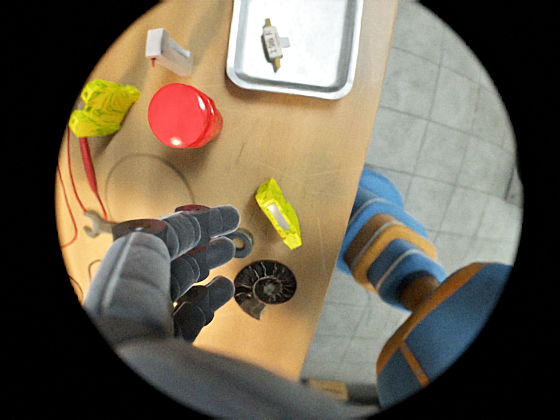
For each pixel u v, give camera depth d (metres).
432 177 1.192
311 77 0.229
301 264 0.297
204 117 0.160
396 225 0.647
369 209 0.751
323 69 0.226
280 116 0.243
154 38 0.155
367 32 0.219
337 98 0.220
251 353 0.345
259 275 0.282
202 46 0.219
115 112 0.212
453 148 1.147
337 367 1.618
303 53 0.221
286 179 0.263
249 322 0.325
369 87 0.236
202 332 0.330
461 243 1.324
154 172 0.256
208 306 0.097
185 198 0.267
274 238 0.285
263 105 0.239
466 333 0.275
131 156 0.250
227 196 0.267
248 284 0.286
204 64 0.224
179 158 0.253
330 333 1.498
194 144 0.178
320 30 0.215
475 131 1.121
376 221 0.720
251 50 0.219
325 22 0.212
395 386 0.337
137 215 0.271
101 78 0.220
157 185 0.261
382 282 0.585
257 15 0.208
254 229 0.281
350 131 0.249
